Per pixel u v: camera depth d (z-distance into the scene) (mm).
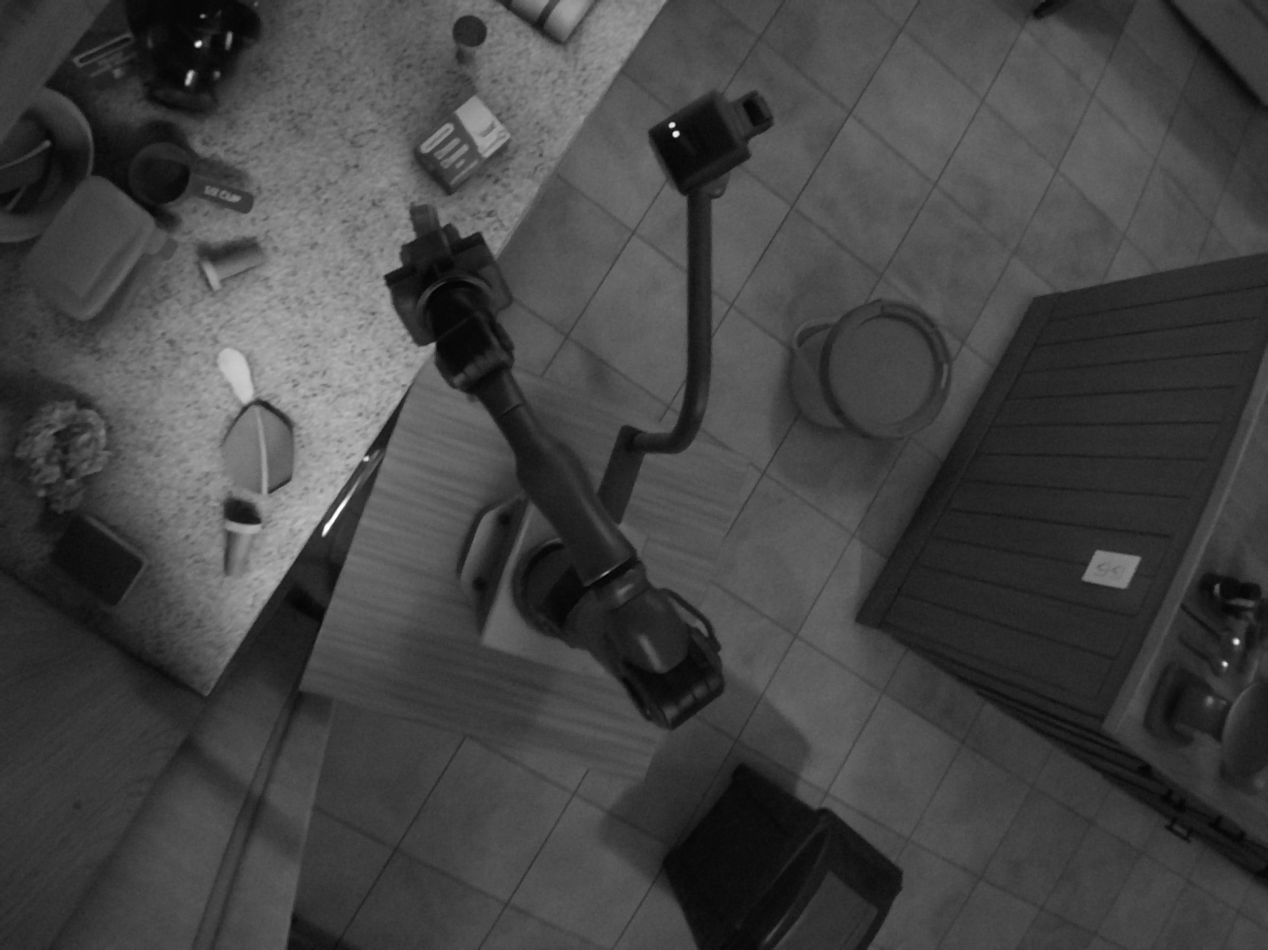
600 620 790
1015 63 2326
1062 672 1546
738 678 2138
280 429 981
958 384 2289
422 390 1221
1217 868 2635
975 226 2294
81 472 908
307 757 1104
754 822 1936
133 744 763
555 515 638
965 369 2294
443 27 1030
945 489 2202
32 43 476
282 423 977
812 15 2156
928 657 2089
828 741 2208
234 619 982
